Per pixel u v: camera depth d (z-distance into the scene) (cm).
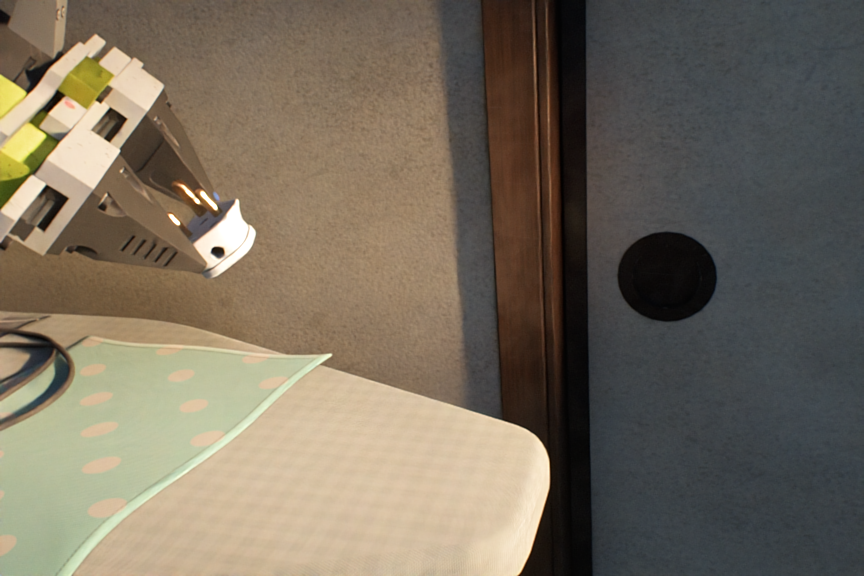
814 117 53.7
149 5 60.3
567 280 62.2
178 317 69.5
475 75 55.4
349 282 63.8
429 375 64.7
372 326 64.6
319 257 63.7
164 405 50.4
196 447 45.2
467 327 62.2
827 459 61.5
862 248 55.7
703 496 65.4
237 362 55.4
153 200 38.3
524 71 53.6
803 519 63.7
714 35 53.6
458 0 54.0
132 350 58.7
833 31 51.7
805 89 53.2
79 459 45.0
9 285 73.4
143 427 47.9
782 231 56.7
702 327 60.6
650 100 56.1
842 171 54.3
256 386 51.7
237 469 43.0
